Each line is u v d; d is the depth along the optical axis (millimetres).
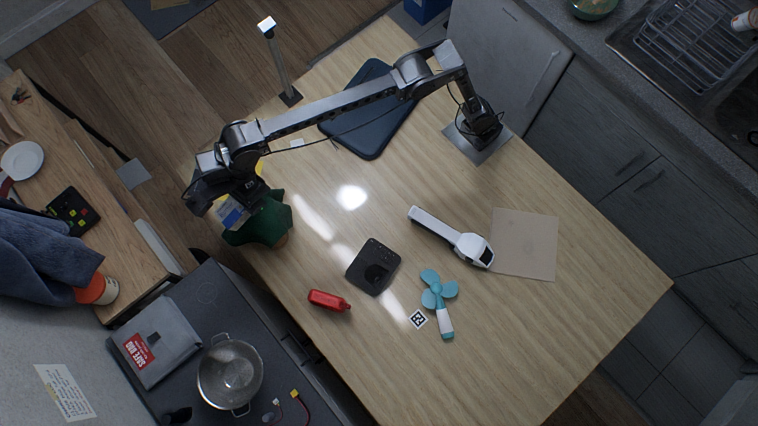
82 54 2581
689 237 1744
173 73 2536
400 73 975
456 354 1300
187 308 1308
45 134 1536
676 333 2093
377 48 1613
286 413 1222
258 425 1213
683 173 1567
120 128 2435
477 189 1450
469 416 1250
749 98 1636
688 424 1976
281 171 1474
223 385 1226
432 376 1283
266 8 2665
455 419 1248
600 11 1531
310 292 1280
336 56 1604
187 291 1322
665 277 1361
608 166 1850
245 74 2530
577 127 1845
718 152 1388
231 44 2591
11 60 2574
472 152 1475
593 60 1500
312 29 2617
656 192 1729
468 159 1482
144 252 1410
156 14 2652
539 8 1554
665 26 1433
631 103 1546
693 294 1951
